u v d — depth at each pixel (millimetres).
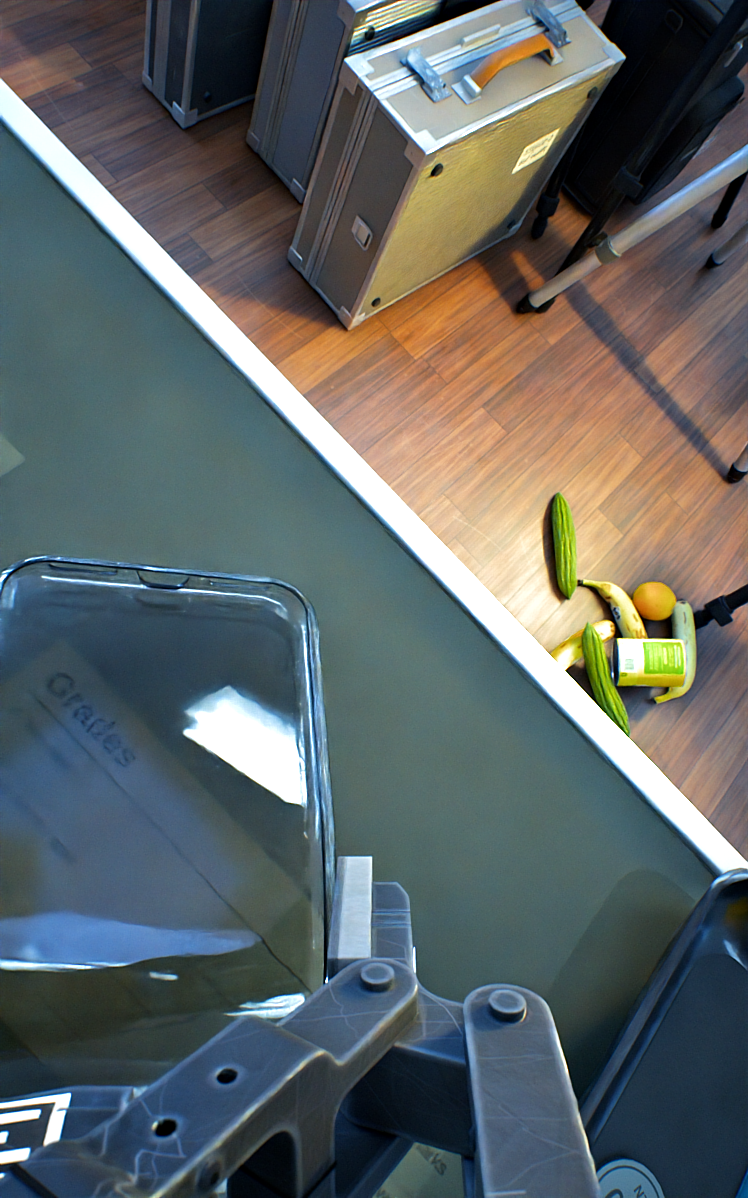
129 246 236
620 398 1532
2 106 238
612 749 232
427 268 1403
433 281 1483
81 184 238
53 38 1395
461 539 1326
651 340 1607
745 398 1636
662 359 1599
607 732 233
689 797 1303
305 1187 96
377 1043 107
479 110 1103
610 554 1409
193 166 1400
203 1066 93
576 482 1436
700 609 1431
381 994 114
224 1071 93
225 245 1368
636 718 1319
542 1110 93
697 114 1440
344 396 1345
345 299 1341
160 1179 78
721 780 1331
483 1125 91
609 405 1518
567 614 1343
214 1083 91
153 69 1374
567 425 1471
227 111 1461
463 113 1092
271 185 1439
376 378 1376
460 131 1077
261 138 1412
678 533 1471
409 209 1155
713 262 1695
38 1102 96
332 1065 99
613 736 233
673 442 1538
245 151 1445
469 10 1293
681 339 1634
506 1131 90
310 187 1243
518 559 1347
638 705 1329
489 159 1205
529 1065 100
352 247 1254
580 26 1231
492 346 1477
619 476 1471
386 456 1333
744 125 1932
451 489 1351
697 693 1372
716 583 1461
